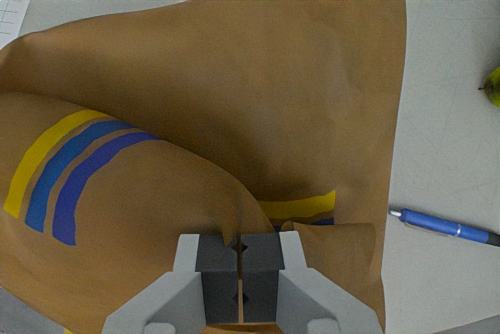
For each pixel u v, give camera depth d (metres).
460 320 0.240
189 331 0.082
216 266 0.085
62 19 0.262
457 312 0.240
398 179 0.250
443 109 0.254
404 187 0.250
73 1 0.264
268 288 0.085
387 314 0.242
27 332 0.968
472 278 0.243
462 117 0.254
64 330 0.969
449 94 0.255
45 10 0.263
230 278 0.084
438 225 0.237
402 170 0.251
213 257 0.088
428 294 0.242
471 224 0.246
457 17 0.261
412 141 0.252
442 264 0.244
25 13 0.263
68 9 0.263
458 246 0.245
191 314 0.082
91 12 0.263
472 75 0.256
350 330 0.062
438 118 0.254
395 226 0.247
